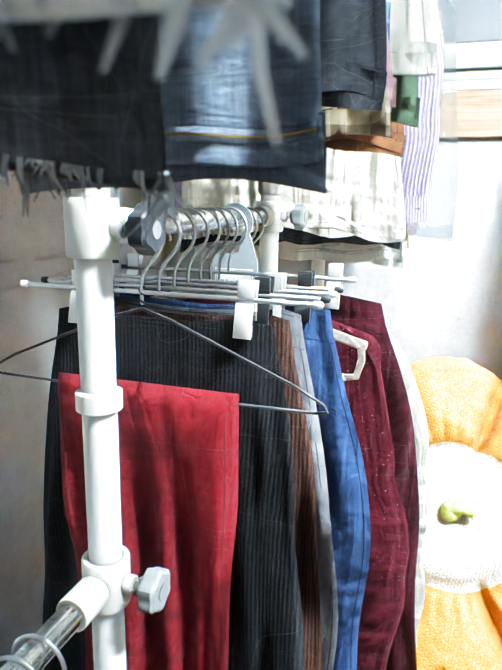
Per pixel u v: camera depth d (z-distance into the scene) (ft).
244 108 0.994
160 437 1.986
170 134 1.021
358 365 2.372
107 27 0.584
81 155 0.622
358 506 2.383
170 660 2.199
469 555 3.430
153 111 0.579
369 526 2.374
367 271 4.591
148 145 0.589
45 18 0.228
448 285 4.421
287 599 2.138
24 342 3.479
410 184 3.505
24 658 1.516
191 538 2.105
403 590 2.606
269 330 1.971
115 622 1.894
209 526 2.011
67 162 0.625
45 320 3.644
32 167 0.629
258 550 2.138
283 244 3.691
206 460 1.951
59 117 0.614
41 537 3.795
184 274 5.096
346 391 2.489
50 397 2.320
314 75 0.944
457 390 3.838
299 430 2.132
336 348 2.466
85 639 2.393
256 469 2.080
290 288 2.291
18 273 3.379
